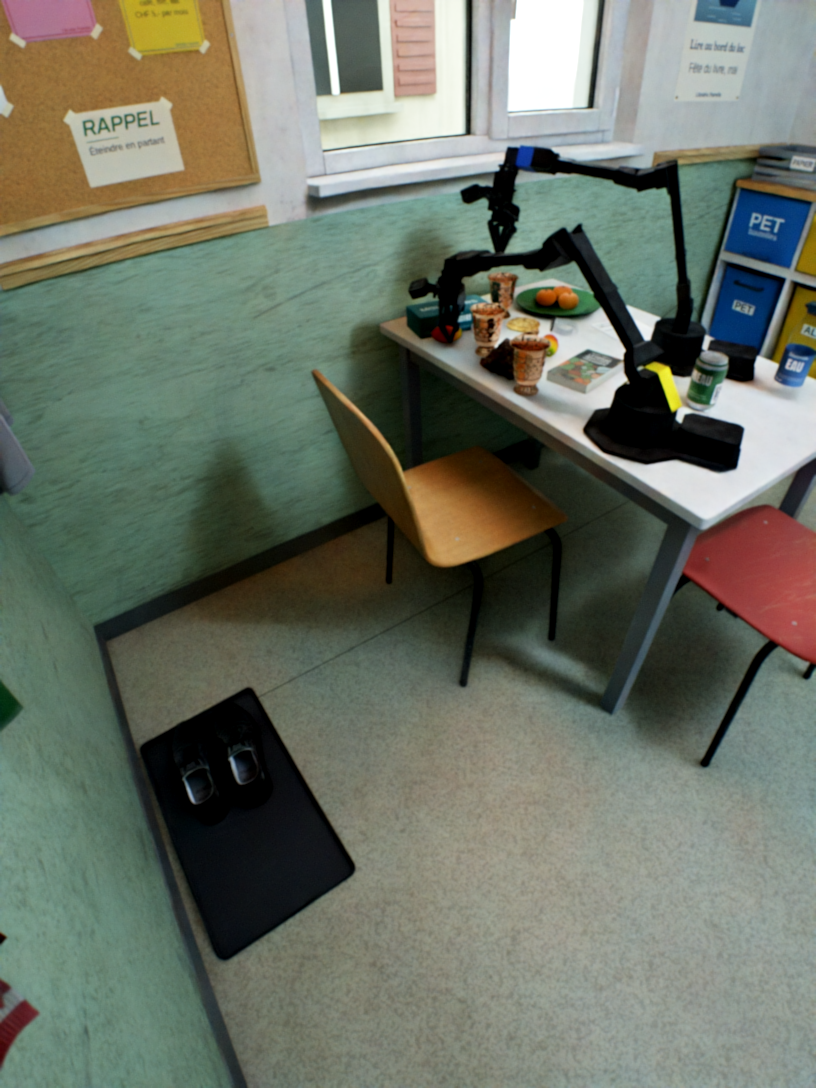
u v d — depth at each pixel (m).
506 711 1.461
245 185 1.184
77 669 1.256
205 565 1.751
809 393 1.181
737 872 1.128
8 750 0.723
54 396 1.219
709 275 2.321
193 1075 0.744
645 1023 0.947
